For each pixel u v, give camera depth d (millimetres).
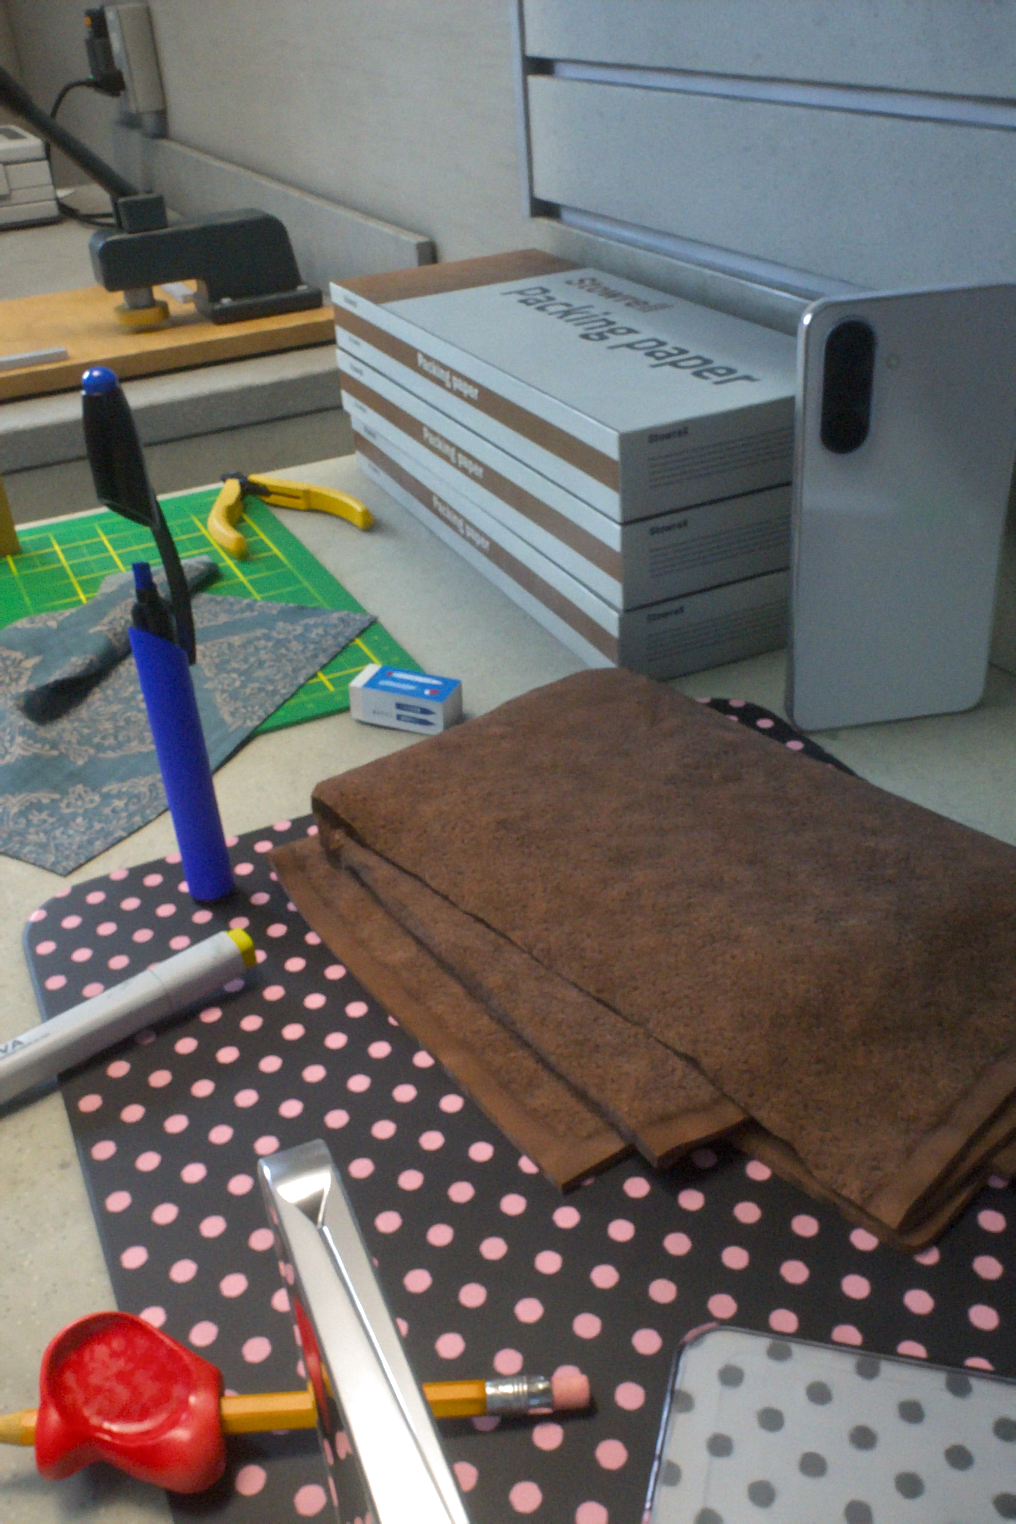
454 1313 319
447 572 696
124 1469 283
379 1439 118
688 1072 360
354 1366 124
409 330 691
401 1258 334
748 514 559
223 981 418
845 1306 314
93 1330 296
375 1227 342
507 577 658
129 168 1928
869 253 572
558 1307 319
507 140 886
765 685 572
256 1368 311
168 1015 416
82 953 445
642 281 744
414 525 755
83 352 1051
